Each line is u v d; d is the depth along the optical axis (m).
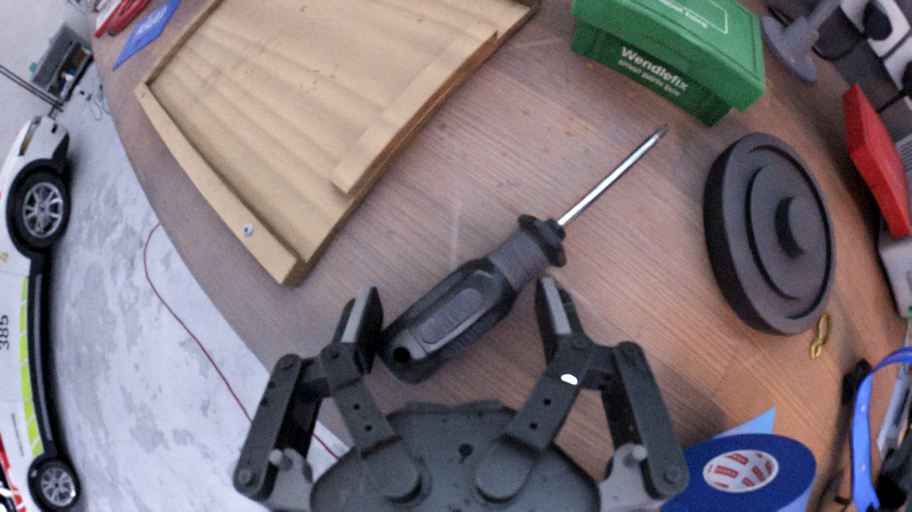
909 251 0.080
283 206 0.176
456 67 0.171
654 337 0.154
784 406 0.132
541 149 0.177
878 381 0.107
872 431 0.095
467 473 0.076
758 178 0.140
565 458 0.077
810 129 0.162
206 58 0.215
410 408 0.097
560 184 0.173
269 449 0.081
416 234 0.175
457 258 0.171
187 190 0.199
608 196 0.169
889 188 0.090
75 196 1.528
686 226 0.162
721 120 0.171
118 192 1.413
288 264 0.159
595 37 0.165
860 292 0.132
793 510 0.050
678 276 0.158
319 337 0.170
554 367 0.103
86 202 1.475
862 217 0.141
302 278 0.174
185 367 1.158
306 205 0.175
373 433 0.083
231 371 1.135
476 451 0.082
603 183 0.153
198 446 1.085
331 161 0.178
